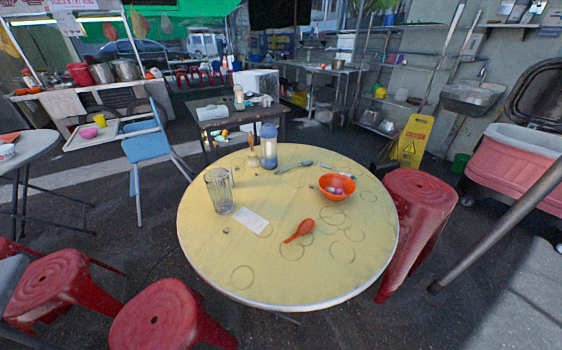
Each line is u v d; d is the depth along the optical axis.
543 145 1.316
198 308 0.662
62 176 2.070
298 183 0.756
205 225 0.590
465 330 0.913
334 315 0.995
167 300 0.669
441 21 1.913
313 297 0.421
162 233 1.439
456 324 0.936
